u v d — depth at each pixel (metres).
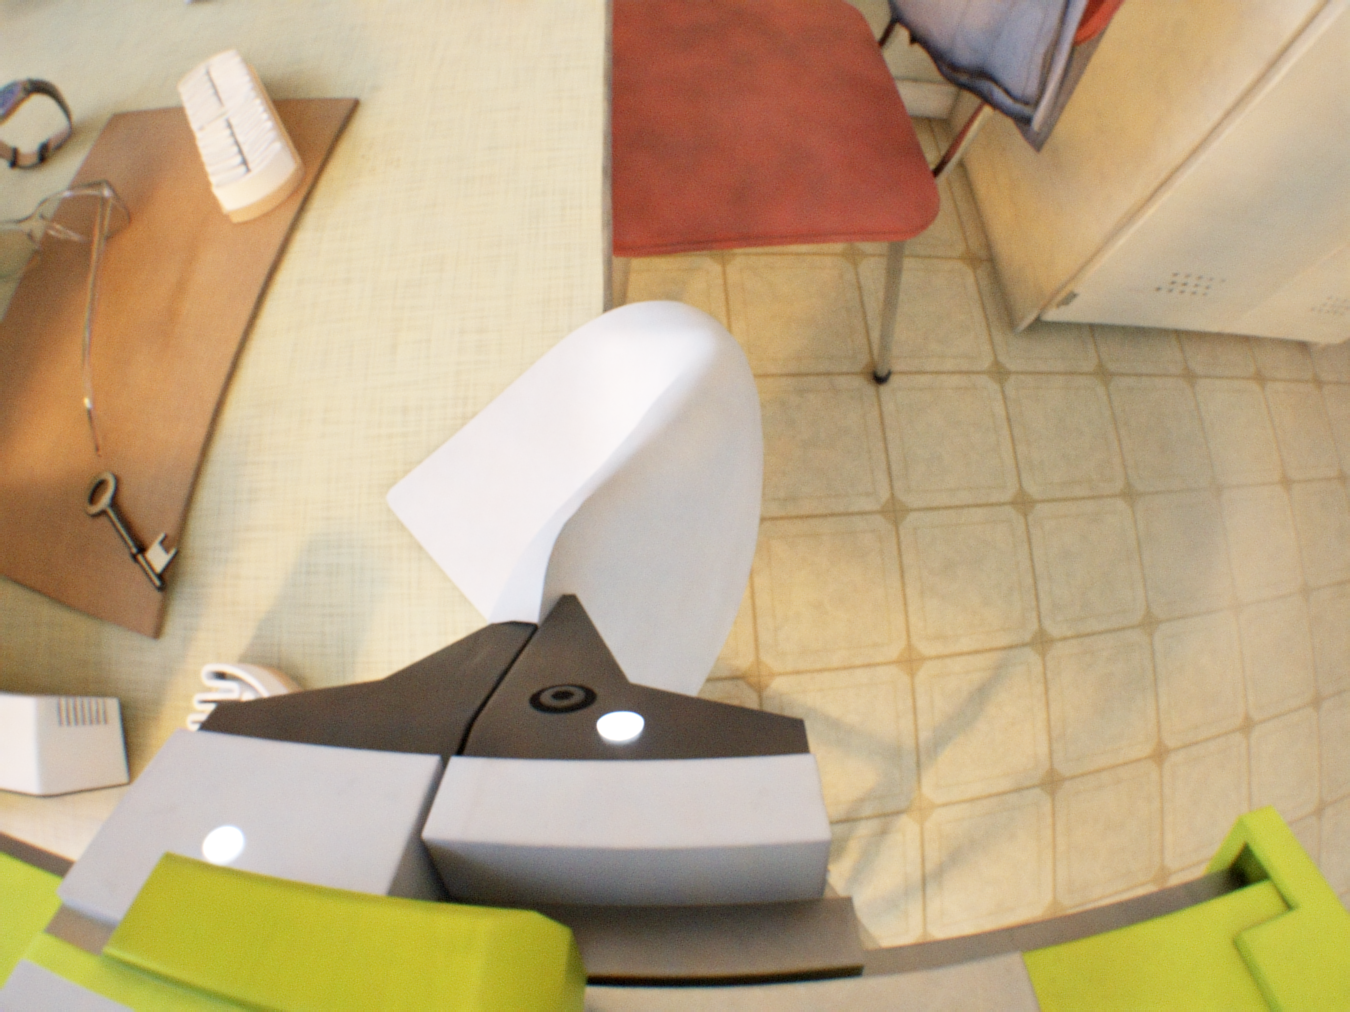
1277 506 1.090
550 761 0.066
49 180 0.303
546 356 0.282
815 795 0.060
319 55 0.328
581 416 0.276
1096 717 0.976
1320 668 1.010
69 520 0.248
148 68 0.328
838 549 1.025
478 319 0.286
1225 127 0.567
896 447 1.070
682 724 0.074
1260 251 0.794
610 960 0.054
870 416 1.081
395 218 0.298
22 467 0.252
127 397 0.265
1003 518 1.051
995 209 1.133
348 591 0.255
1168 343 1.161
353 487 0.265
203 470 0.263
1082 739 0.966
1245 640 1.018
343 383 0.276
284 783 0.060
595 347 0.281
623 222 0.638
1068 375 1.124
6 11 0.362
